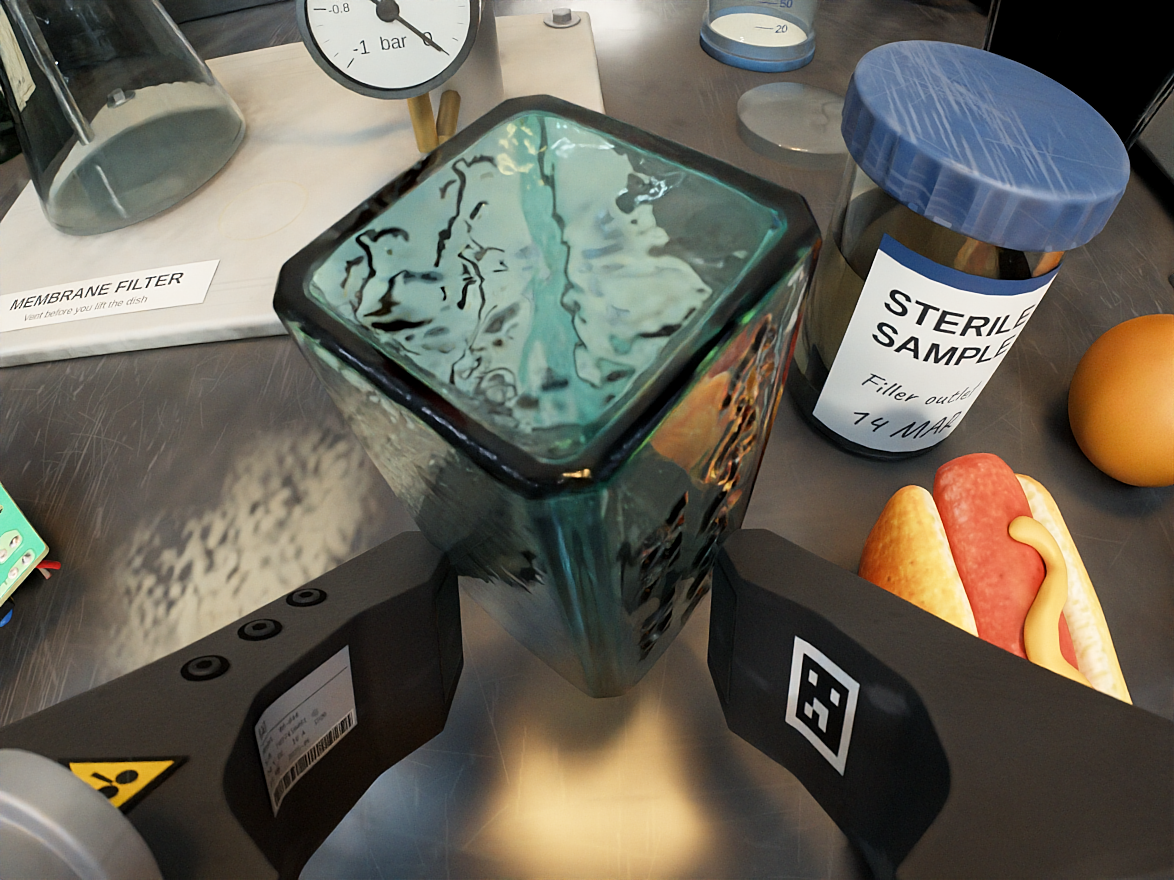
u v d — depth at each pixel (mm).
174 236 239
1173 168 231
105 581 172
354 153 260
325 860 133
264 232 235
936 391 151
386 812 139
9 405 211
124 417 204
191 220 244
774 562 97
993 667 64
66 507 186
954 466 129
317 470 189
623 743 146
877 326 144
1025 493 128
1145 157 267
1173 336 140
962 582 120
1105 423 152
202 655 70
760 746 91
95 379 215
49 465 195
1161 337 141
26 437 202
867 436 172
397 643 89
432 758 145
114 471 193
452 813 139
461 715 151
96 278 230
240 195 250
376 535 177
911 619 77
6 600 146
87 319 218
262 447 195
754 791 138
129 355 220
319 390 205
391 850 134
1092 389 156
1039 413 187
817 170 255
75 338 213
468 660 158
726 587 100
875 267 136
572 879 130
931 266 124
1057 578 106
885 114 113
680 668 154
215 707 61
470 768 144
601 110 268
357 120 275
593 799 139
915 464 180
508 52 302
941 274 124
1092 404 156
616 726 148
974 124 111
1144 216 241
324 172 254
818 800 80
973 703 58
